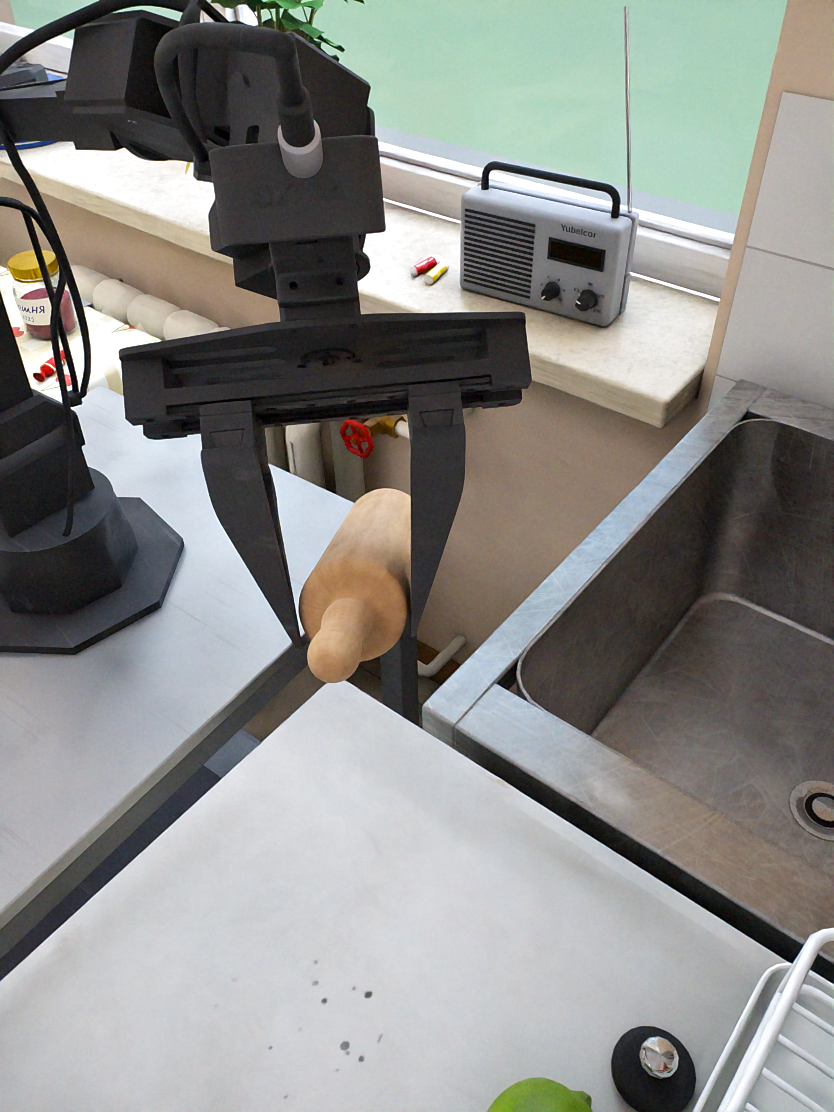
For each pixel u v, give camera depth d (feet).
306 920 1.812
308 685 5.855
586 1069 1.604
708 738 3.046
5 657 2.581
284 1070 1.612
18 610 2.663
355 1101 1.574
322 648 0.962
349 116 1.205
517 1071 1.604
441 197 4.411
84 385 2.341
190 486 3.137
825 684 3.203
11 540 2.539
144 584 2.744
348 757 2.092
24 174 1.606
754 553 3.368
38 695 2.478
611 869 1.878
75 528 2.572
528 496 4.382
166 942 1.785
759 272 3.059
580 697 2.819
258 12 3.980
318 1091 1.587
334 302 1.051
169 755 2.328
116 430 3.392
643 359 3.461
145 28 1.187
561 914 1.811
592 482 4.071
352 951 1.765
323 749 2.110
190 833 1.958
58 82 1.577
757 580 3.422
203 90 1.207
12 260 4.138
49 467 2.549
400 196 4.568
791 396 3.141
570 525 4.310
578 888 1.850
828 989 1.635
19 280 4.122
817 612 3.327
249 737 4.745
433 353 1.193
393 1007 1.687
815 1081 1.571
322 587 1.110
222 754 4.612
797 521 3.189
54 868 2.121
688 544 3.125
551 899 1.834
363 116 1.224
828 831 2.783
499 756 2.097
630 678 3.191
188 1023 1.673
